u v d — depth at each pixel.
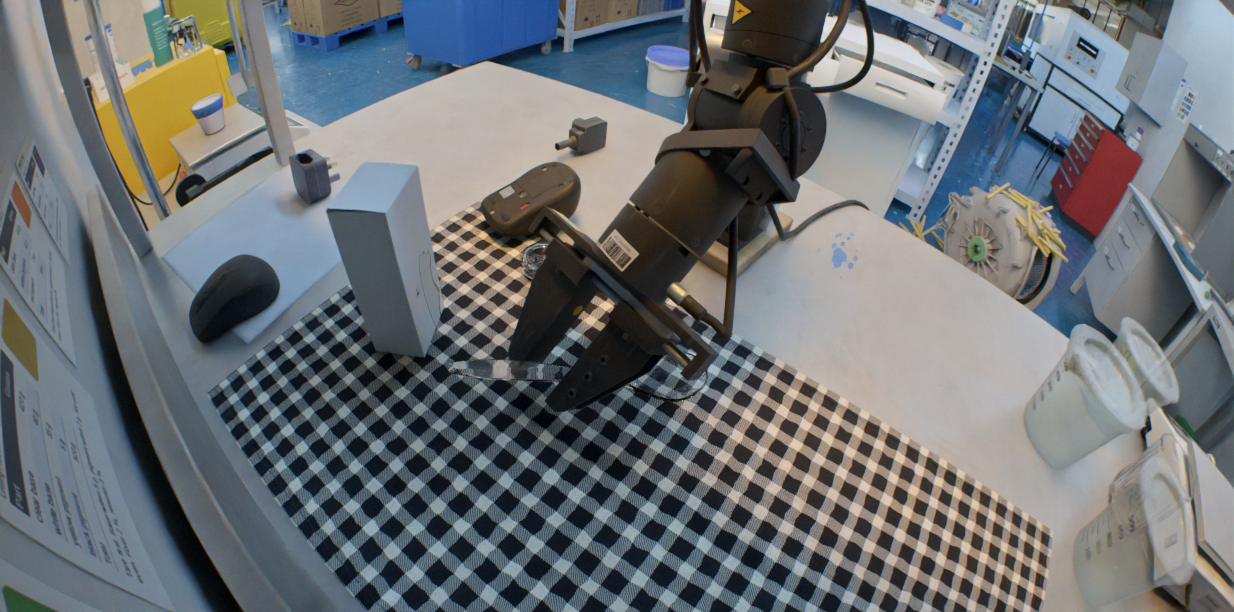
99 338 0.243
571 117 0.657
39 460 0.087
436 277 0.370
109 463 0.150
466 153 0.572
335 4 3.208
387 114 0.647
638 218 0.278
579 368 0.307
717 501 0.305
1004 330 0.447
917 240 0.541
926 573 0.269
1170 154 1.540
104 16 0.990
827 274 0.473
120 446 0.179
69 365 0.160
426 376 0.353
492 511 0.291
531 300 0.326
